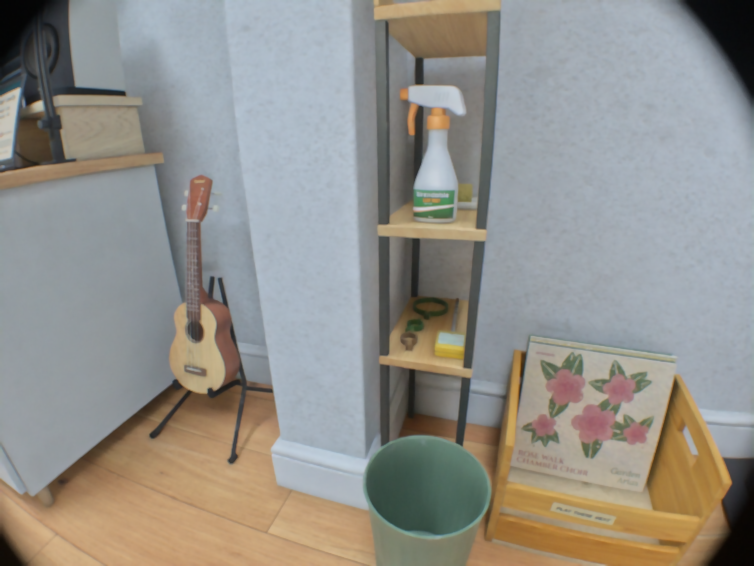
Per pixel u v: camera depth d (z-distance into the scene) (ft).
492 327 3.074
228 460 3.032
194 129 3.230
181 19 2.871
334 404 2.408
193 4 2.793
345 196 1.854
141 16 2.960
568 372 2.665
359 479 2.523
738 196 2.153
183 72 3.052
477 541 2.369
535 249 2.738
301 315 2.219
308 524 2.532
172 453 3.141
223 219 3.495
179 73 3.067
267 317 2.306
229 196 3.380
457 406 3.405
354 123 1.712
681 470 2.132
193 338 3.399
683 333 2.601
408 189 2.862
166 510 2.606
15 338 2.246
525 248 2.758
